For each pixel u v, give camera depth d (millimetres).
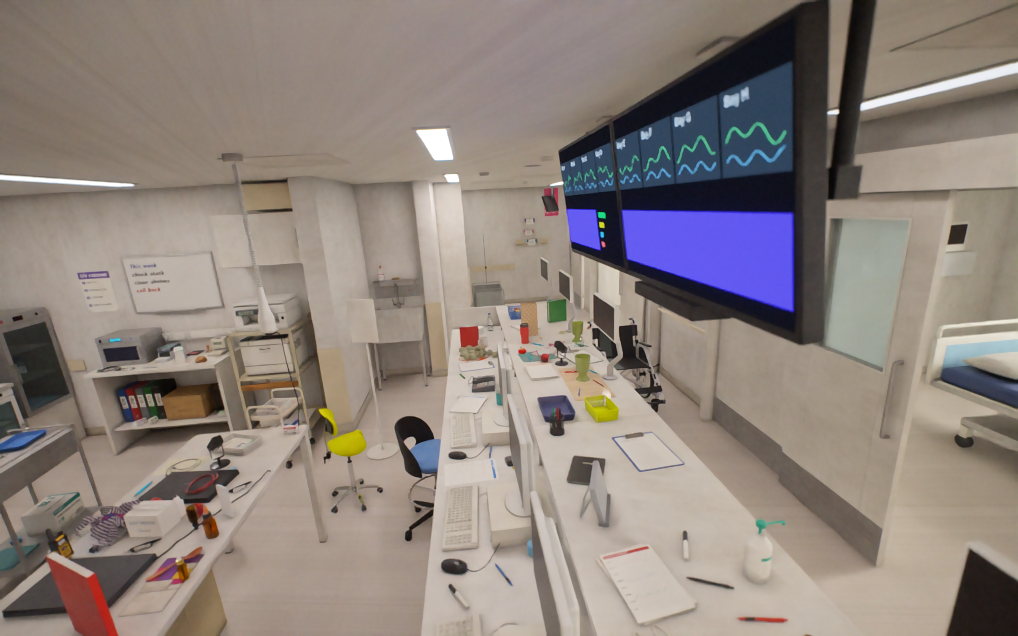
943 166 2084
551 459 2154
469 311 5490
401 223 5817
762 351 3684
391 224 5808
